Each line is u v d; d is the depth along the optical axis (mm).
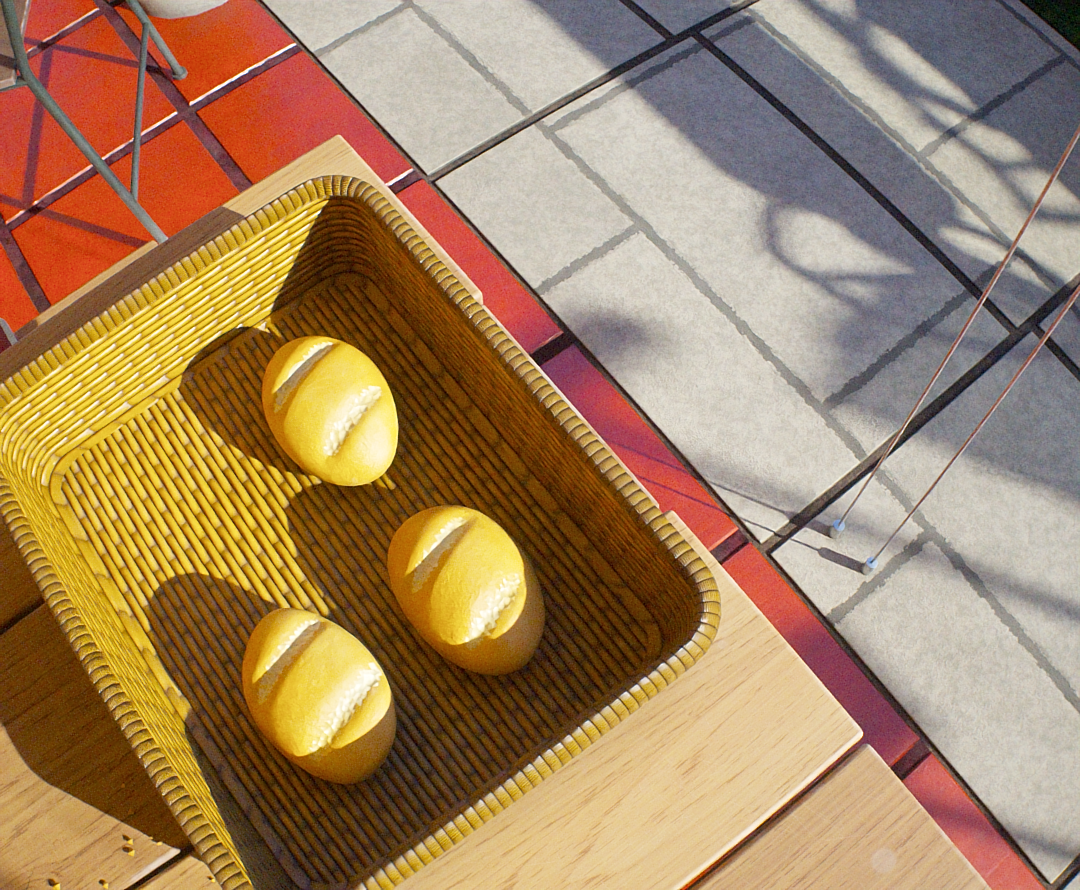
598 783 574
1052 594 1392
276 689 542
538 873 555
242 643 597
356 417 607
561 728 578
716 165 1675
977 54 1790
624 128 1705
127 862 554
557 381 1525
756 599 1398
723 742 582
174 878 551
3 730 582
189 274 608
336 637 556
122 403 648
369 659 555
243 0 1844
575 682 589
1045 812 1272
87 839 558
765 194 1653
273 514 628
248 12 1830
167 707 574
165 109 1740
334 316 680
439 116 1718
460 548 570
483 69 1759
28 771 573
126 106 1747
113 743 581
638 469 1472
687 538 630
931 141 1702
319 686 540
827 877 550
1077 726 1316
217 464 641
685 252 1609
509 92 1737
